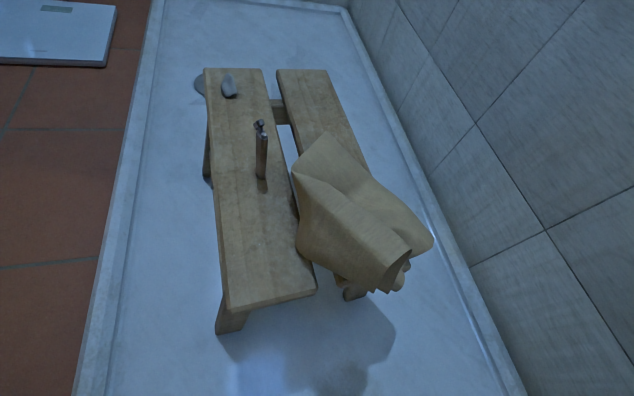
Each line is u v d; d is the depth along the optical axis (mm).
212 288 518
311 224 280
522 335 525
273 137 399
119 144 667
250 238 313
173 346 460
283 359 482
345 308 548
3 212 537
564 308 452
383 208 348
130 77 788
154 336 462
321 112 448
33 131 640
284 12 1105
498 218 558
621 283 381
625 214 373
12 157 598
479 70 579
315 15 1143
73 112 689
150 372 436
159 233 552
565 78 430
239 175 354
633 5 353
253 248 307
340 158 368
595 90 395
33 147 619
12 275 487
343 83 937
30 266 500
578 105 416
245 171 359
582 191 418
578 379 439
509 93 519
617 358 391
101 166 628
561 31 431
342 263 260
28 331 451
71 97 711
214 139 376
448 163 681
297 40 1018
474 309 584
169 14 942
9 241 513
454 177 665
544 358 488
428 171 755
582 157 415
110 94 742
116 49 837
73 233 542
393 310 566
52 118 668
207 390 439
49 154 618
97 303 448
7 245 509
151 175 614
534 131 480
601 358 409
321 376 480
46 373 429
